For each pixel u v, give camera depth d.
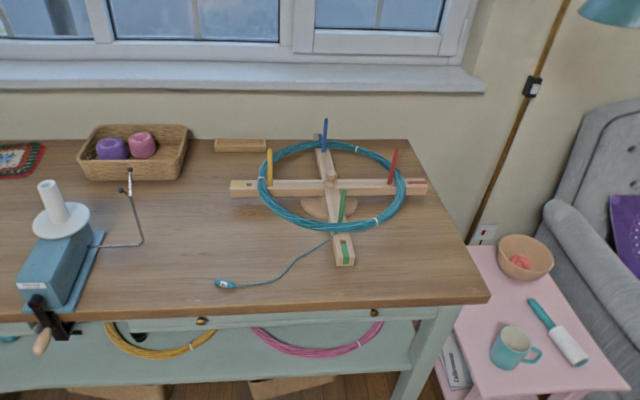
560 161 1.508
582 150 1.313
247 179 1.151
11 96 1.168
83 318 0.801
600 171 1.304
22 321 0.792
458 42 1.246
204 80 1.138
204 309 0.815
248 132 1.315
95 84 1.116
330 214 0.960
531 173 1.534
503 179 1.541
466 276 0.910
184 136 1.173
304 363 1.131
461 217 1.652
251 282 0.865
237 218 1.020
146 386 1.235
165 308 0.806
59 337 0.816
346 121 1.320
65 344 1.133
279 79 1.165
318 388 1.461
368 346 1.182
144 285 0.846
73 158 1.186
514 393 0.998
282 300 0.833
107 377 1.068
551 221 1.389
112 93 1.193
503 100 1.322
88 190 1.076
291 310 0.844
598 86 1.316
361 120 1.323
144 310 0.801
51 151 1.209
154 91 1.201
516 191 1.586
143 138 1.198
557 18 1.022
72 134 1.265
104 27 1.152
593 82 1.305
